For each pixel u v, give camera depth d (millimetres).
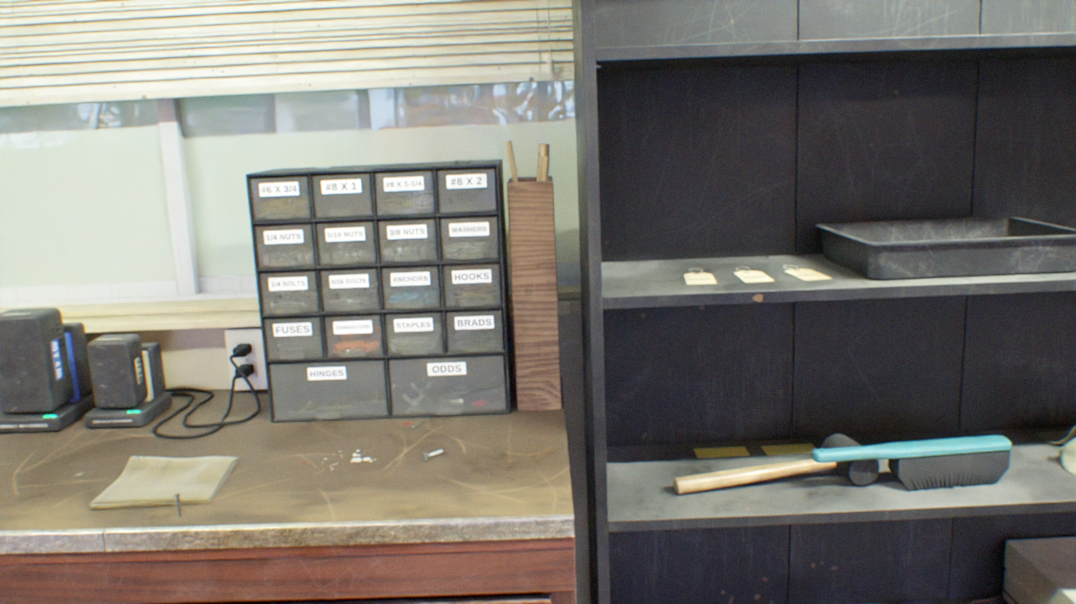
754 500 1403
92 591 1094
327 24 1560
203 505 1146
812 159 1559
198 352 1657
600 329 1289
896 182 1567
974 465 1407
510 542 1078
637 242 1588
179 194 1669
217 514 1118
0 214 1684
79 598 1096
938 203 1574
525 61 1572
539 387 1470
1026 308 1612
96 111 1646
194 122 1683
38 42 1565
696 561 1710
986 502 1356
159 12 1557
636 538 1701
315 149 1693
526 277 1434
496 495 1145
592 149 1238
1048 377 1638
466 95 1673
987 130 1548
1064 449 1474
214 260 1735
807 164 1561
